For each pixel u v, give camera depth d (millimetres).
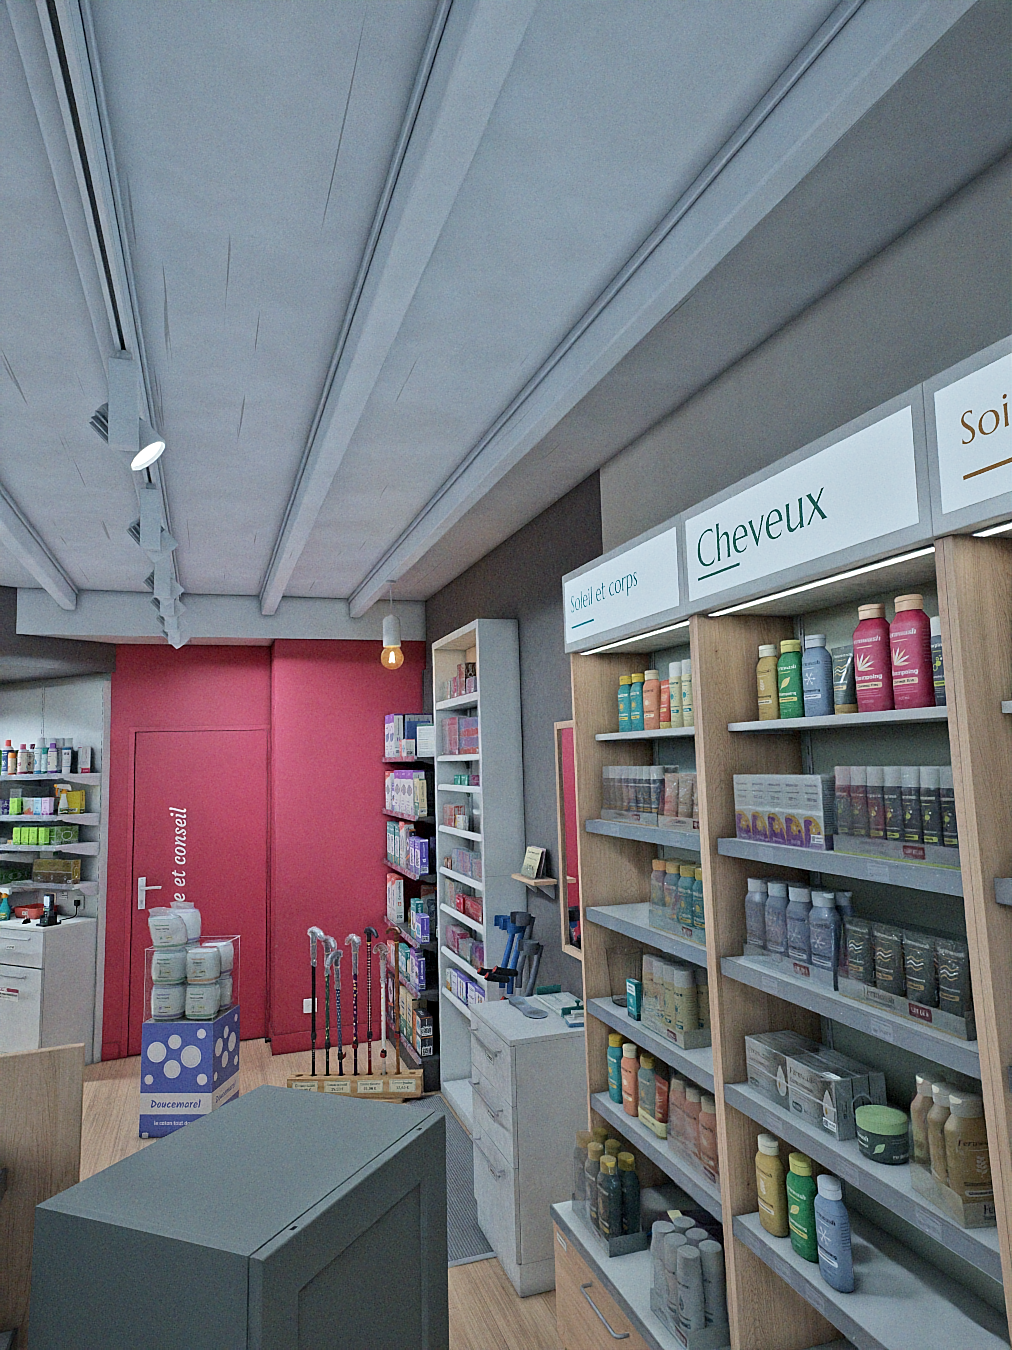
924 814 1557
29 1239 1600
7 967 5508
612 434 3094
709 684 2158
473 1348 2789
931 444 1450
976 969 1388
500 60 1283
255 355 2431
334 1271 1204
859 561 1616
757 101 1554
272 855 5932
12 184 1723
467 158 1481
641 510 3111
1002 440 1322
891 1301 1722
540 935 4028
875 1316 1679
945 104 1584
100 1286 1168
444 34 1346
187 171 1690
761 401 2446
